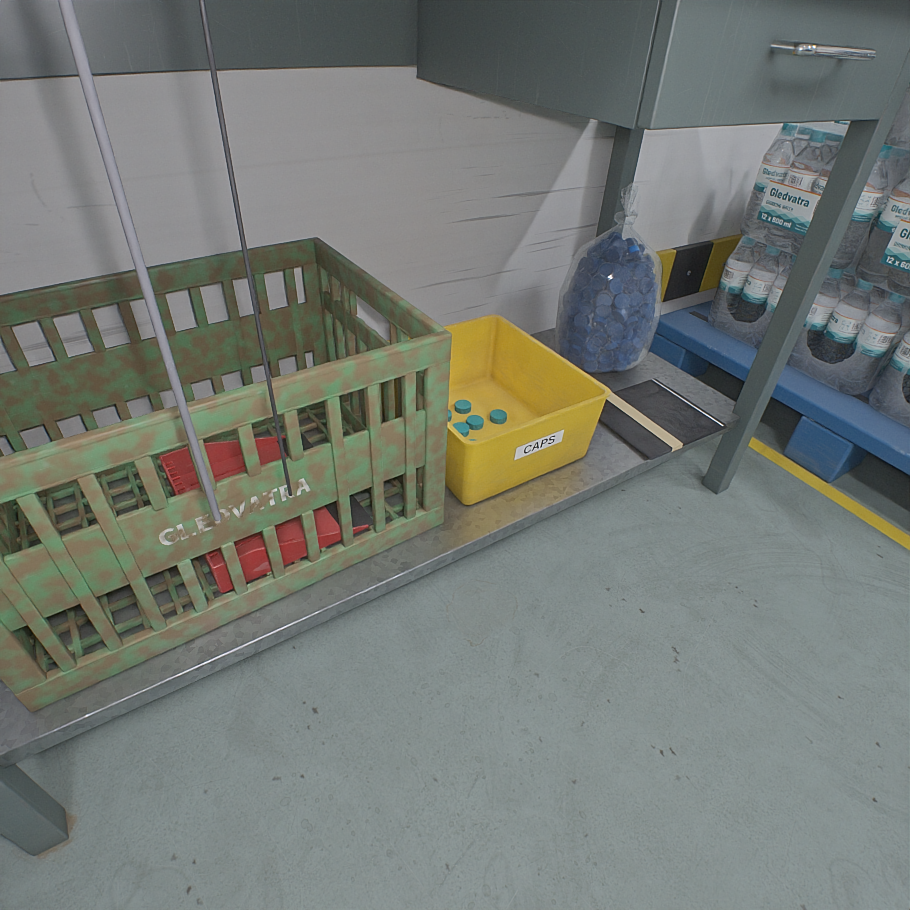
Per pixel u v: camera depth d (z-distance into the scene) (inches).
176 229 31.00
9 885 23.48
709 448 50.36
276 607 27.03
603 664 33.45
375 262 38.89
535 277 47.79
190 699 30.62
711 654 34.22
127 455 18.88
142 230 30.11
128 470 33.34
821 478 47.61
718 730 30.54
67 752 28.03
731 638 35.15
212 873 24.45
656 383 44.04
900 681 33.13
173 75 27.02
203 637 25.58
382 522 28.67
